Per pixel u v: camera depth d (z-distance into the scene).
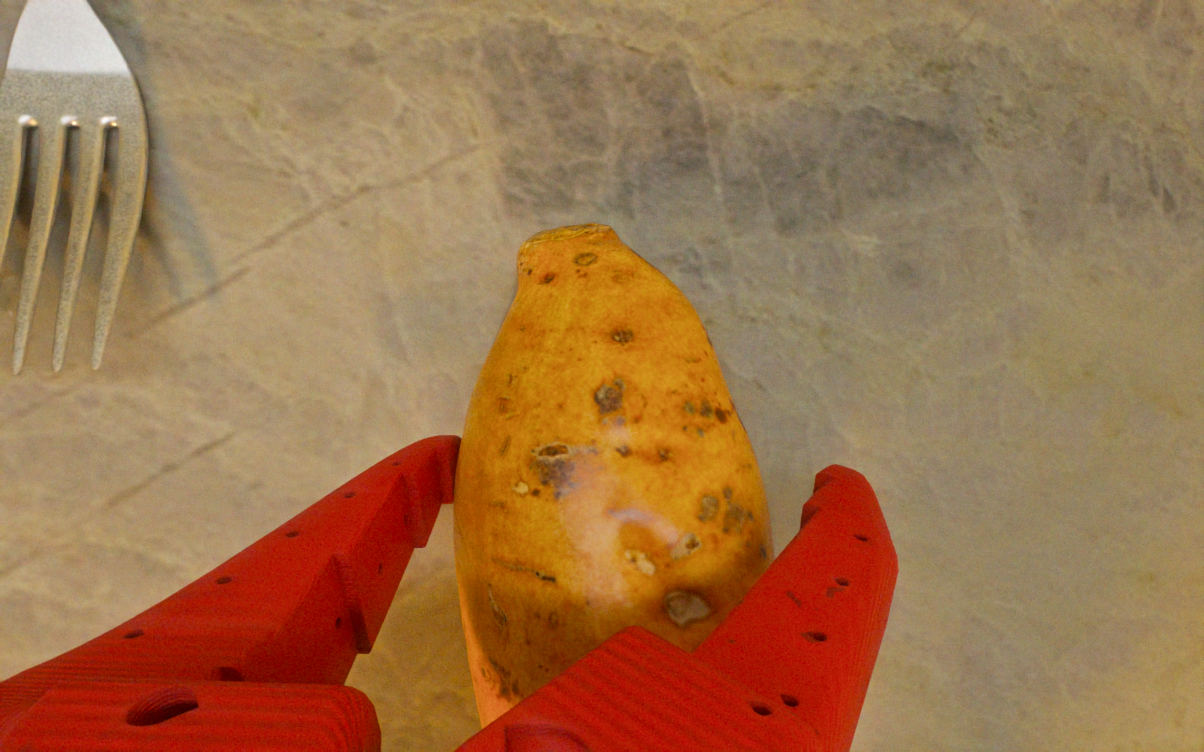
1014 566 0.159
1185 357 0.177
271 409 0.125
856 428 0.153
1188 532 0.172
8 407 0.116
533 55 0.143
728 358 0.147
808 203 0.155
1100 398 0.169
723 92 0.152
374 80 0.134
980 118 0.168
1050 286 0.169
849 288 0.155
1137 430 0.171
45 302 0.118
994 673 0.156
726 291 0.148
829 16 0.160
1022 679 0.157
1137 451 0.171
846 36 0.161
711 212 0.149
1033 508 0.162
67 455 0.117
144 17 0.126
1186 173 0.182
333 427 0.127
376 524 0.090
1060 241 0.171
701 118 0.150
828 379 0.152
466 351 0.134
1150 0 0.185
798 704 0.059
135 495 0.119
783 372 0.150
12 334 0.117
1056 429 0.165
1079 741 0.159
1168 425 0.174
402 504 0.099
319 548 0.082
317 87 0.132
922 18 0.167
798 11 0.159
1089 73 0.177
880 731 0.148
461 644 0.129
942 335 0.160
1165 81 0.183
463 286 0.135
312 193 0.130
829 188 0.156
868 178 0.159
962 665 0.154
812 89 0.158
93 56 0.120
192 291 0.124
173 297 0.123
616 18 0.148
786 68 0.156
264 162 0.128
